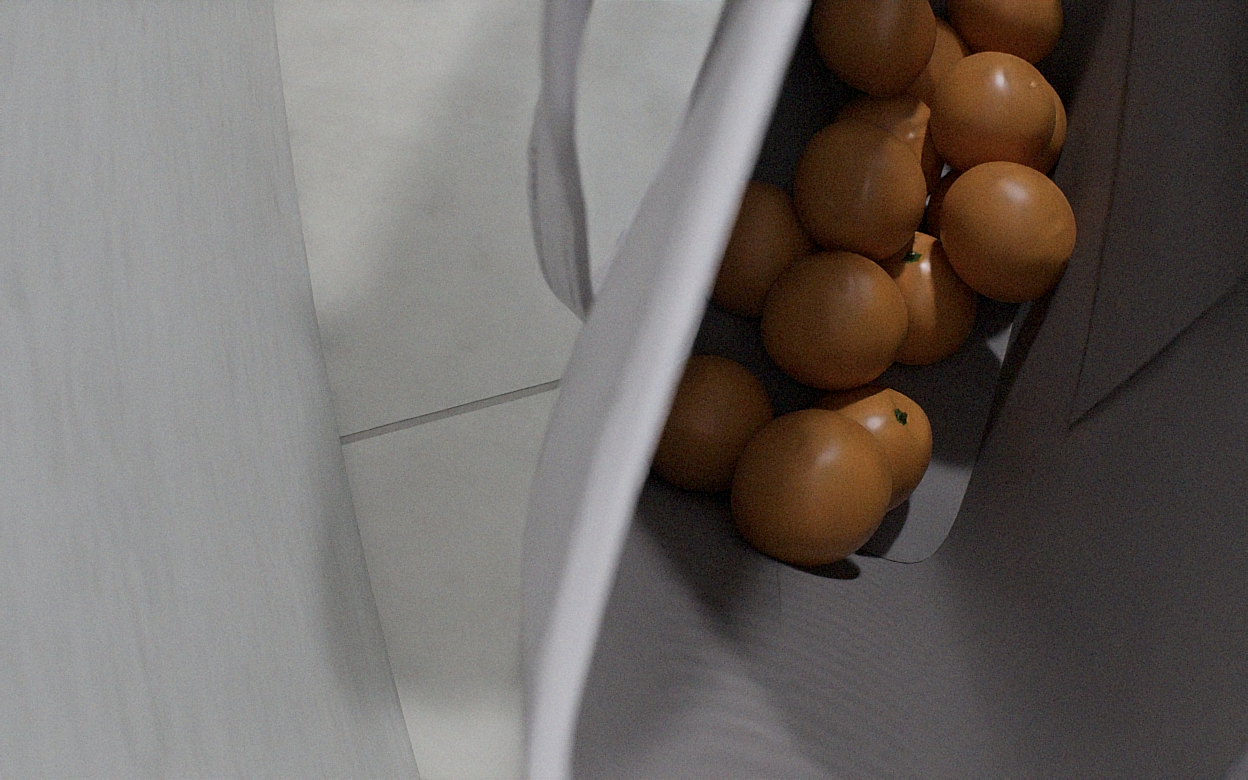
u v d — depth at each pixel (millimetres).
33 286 137
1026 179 300
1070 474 225
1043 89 318
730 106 74
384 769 278
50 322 141
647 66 418
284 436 279
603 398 88
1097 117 315
